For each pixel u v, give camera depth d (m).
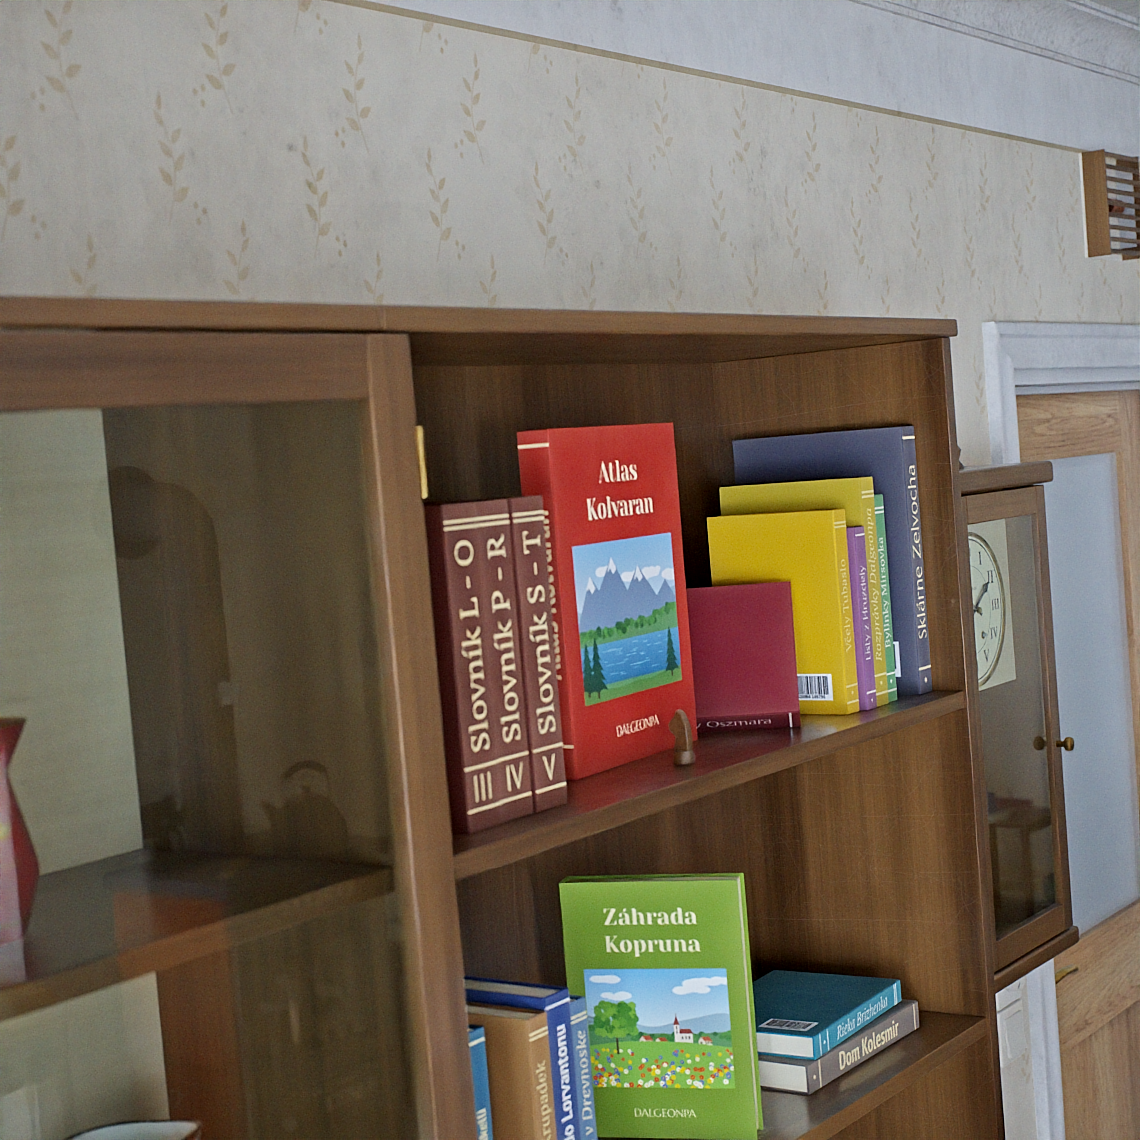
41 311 1.139
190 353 1.217
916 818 2.179
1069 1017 3.315
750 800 2.303
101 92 1.578
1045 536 2.705
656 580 1.867
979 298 2.888
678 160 2.252
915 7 2.715
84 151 1.563
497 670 1.556
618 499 1.813
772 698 1.945
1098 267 3.261
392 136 1.859
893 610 2.133
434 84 1.910
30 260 1.518
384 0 1.855
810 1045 1.959
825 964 2.266
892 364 2.141
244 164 1.703
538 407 2.010
